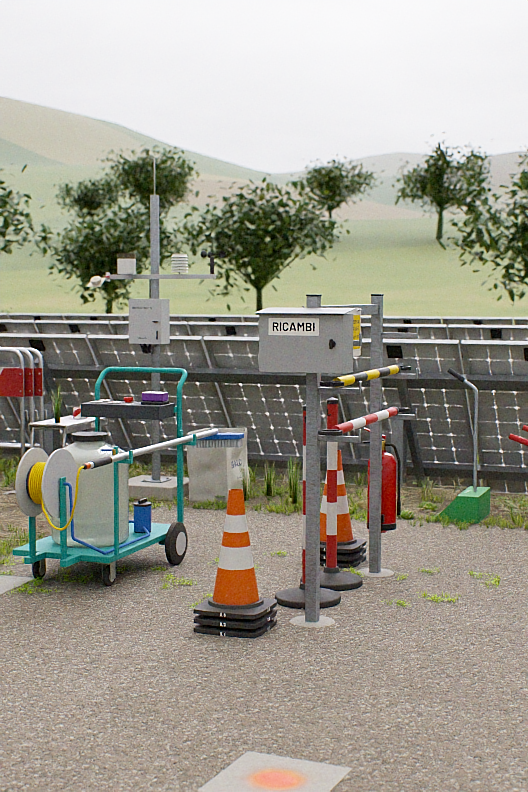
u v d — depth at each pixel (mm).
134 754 3815
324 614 5475
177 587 5925
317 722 4101
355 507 7990
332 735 3981
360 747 3876
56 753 3823
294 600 5590
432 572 6298
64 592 5869
